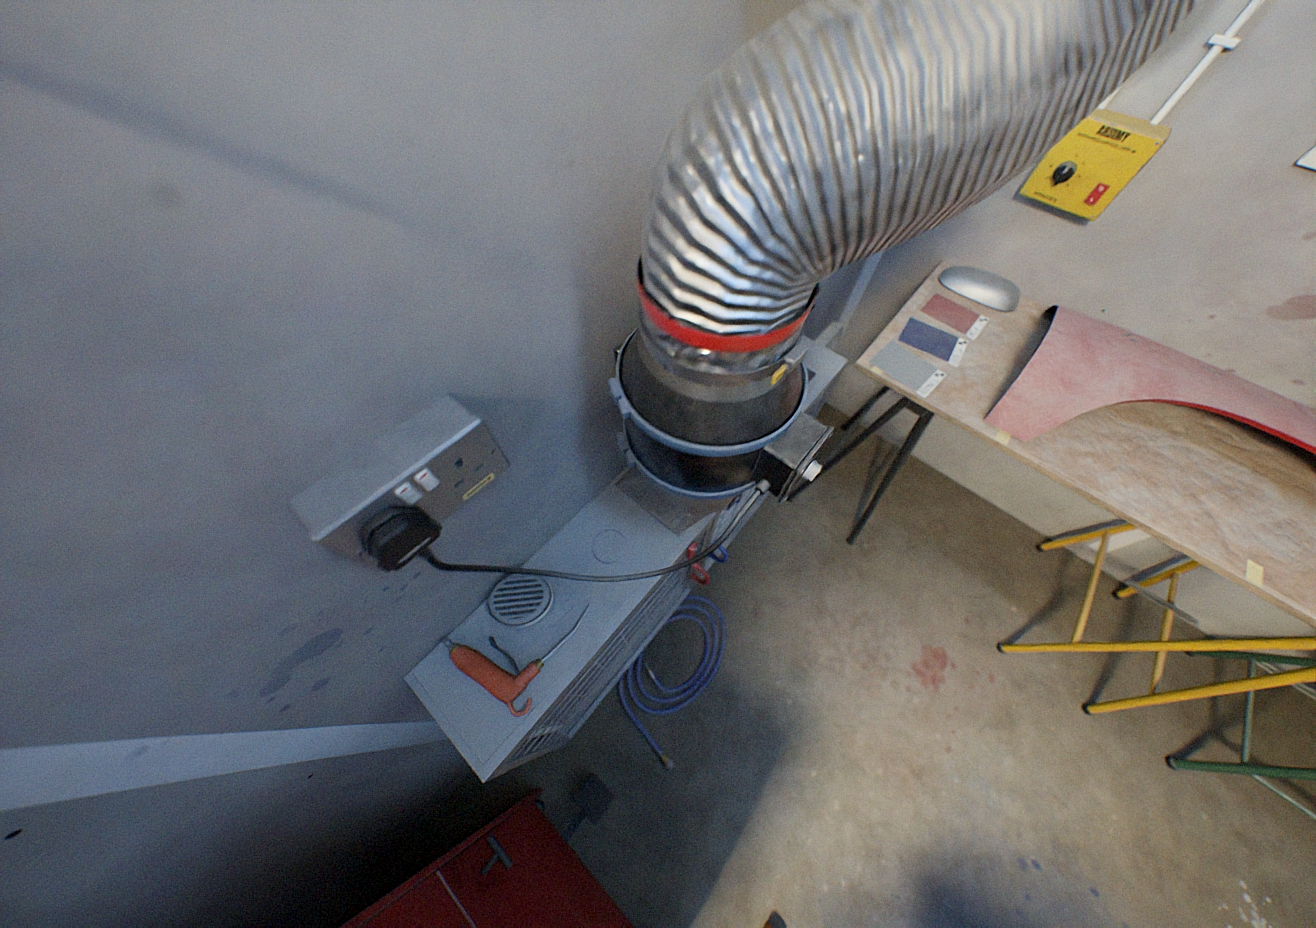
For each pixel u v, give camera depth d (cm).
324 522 30.4
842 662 135.4
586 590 66.6
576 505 71.2
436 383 35.6
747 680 131.6
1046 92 23.1
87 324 19.2
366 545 32.6
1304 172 76.0
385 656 53.0
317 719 49.5
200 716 36.4
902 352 100.0
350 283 26.4
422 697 58.2
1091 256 101.7
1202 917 107.7
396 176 25.1
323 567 37.5
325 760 56.0
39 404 19.5
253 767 45.5
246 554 31.3
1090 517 144.8
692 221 27.6
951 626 142.5
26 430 19.6
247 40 18.1
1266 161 77.8
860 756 122.6
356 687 51.9
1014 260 112.1
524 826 89.2
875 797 117.8
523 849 81.7
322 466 31.9
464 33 23.7
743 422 41.2
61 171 16.5
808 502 164.7
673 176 27.5
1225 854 114.4
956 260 120.9
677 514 67.2
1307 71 69.8
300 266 24.0
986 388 95.3
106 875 38.5
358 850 85.0
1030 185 95.2
